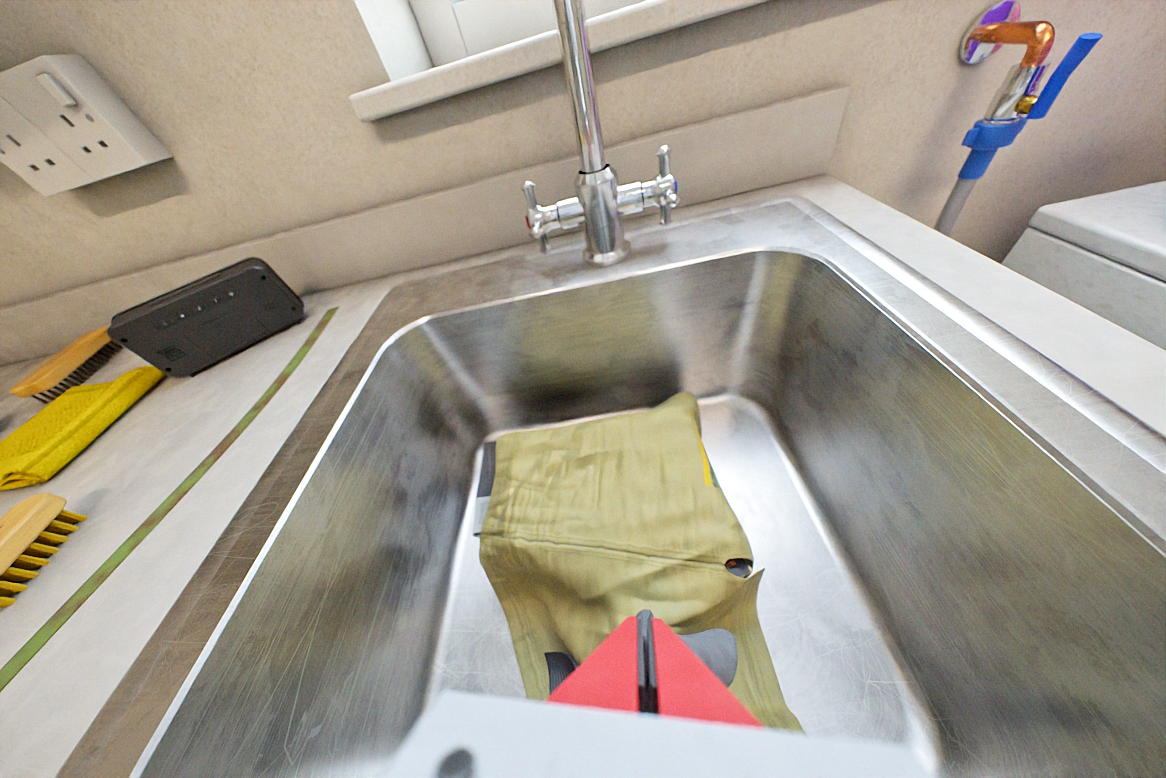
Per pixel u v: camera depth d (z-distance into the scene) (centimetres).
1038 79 29.1
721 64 33.3
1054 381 16.5
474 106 35.2
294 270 45.4
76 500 27.4
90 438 32.5
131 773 13.8
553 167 37.5
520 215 41.1
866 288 24.1
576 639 27.1
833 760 5.1
